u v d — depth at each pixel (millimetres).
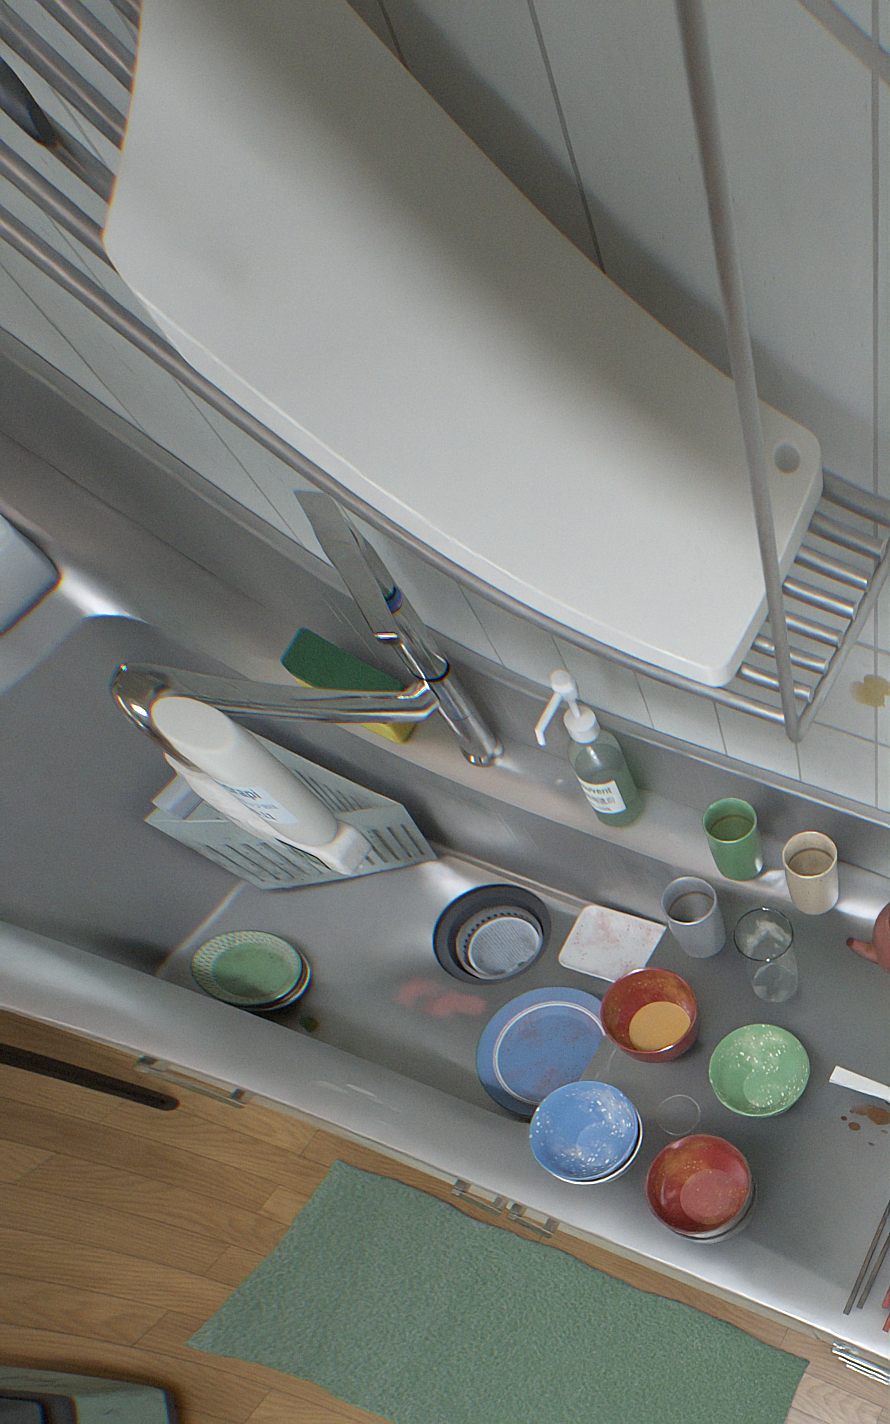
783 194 549
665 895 871
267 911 1165
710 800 970
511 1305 1636
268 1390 1604
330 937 1155
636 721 922
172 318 560
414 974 1139
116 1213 1707
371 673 1007
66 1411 1433
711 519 558
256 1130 1757
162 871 1108
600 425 570
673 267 593
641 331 583
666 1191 796
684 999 888
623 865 1028
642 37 555
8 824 1024
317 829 772
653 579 546
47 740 1030
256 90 588
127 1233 1695
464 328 576
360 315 572
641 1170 866
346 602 967
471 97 614
